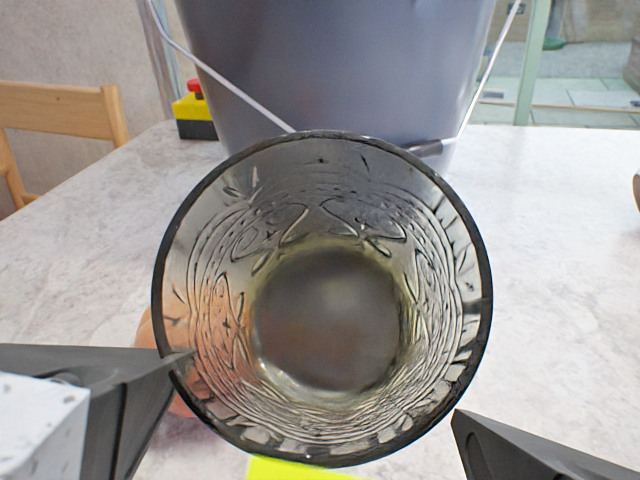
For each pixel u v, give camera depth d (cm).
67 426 5.7
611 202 48.0
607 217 45.6
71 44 100.7
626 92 359.0
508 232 44.3
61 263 43.9
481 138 64.4
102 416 6.8
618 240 42.3
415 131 36.2
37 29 100.9
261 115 35.3
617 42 504.6
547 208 47.7
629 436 26.3
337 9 29.2
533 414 27.8
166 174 59.7
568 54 470.7
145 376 8.6
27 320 37.3
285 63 31.8
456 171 56.0
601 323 33.7
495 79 408.3
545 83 390.5
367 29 30.0
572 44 507.9
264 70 32.7
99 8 94.6
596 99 348.9
